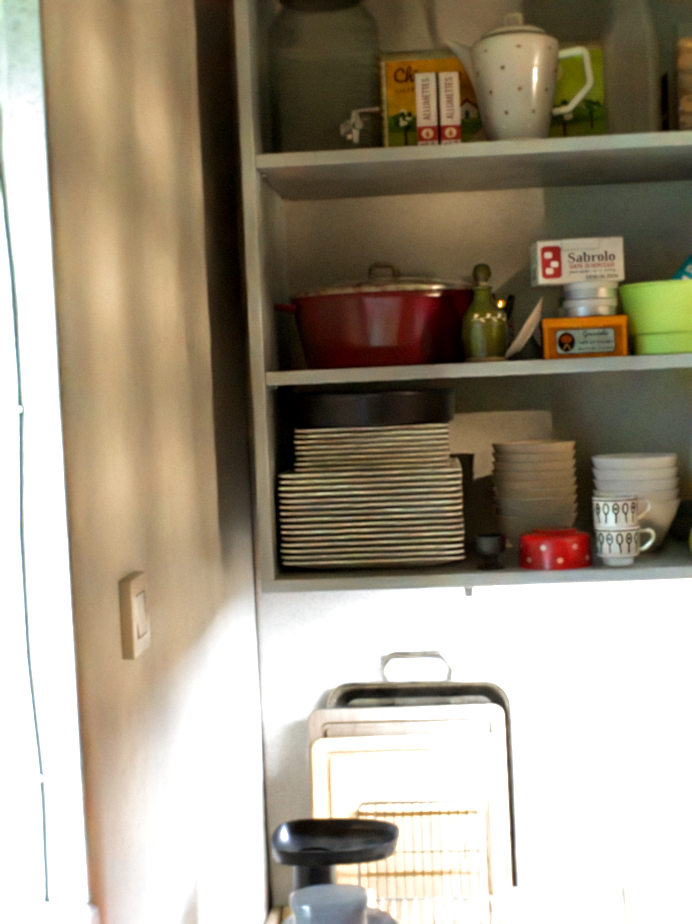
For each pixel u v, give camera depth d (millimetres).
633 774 2216
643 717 2210
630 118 2158
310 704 2248
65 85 1202
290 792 2259
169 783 1522
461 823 2150
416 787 2161
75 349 1209
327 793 2175
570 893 2235
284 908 2254
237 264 2205
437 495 1875
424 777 2162
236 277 2188
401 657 2233
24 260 1185
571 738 2220
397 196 2191
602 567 1862
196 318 1811
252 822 2125
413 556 1893
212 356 1927
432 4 2170
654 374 2178
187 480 1702
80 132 1248
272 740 2257
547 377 2190
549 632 2213
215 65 2057
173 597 1587
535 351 2071
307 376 1861
